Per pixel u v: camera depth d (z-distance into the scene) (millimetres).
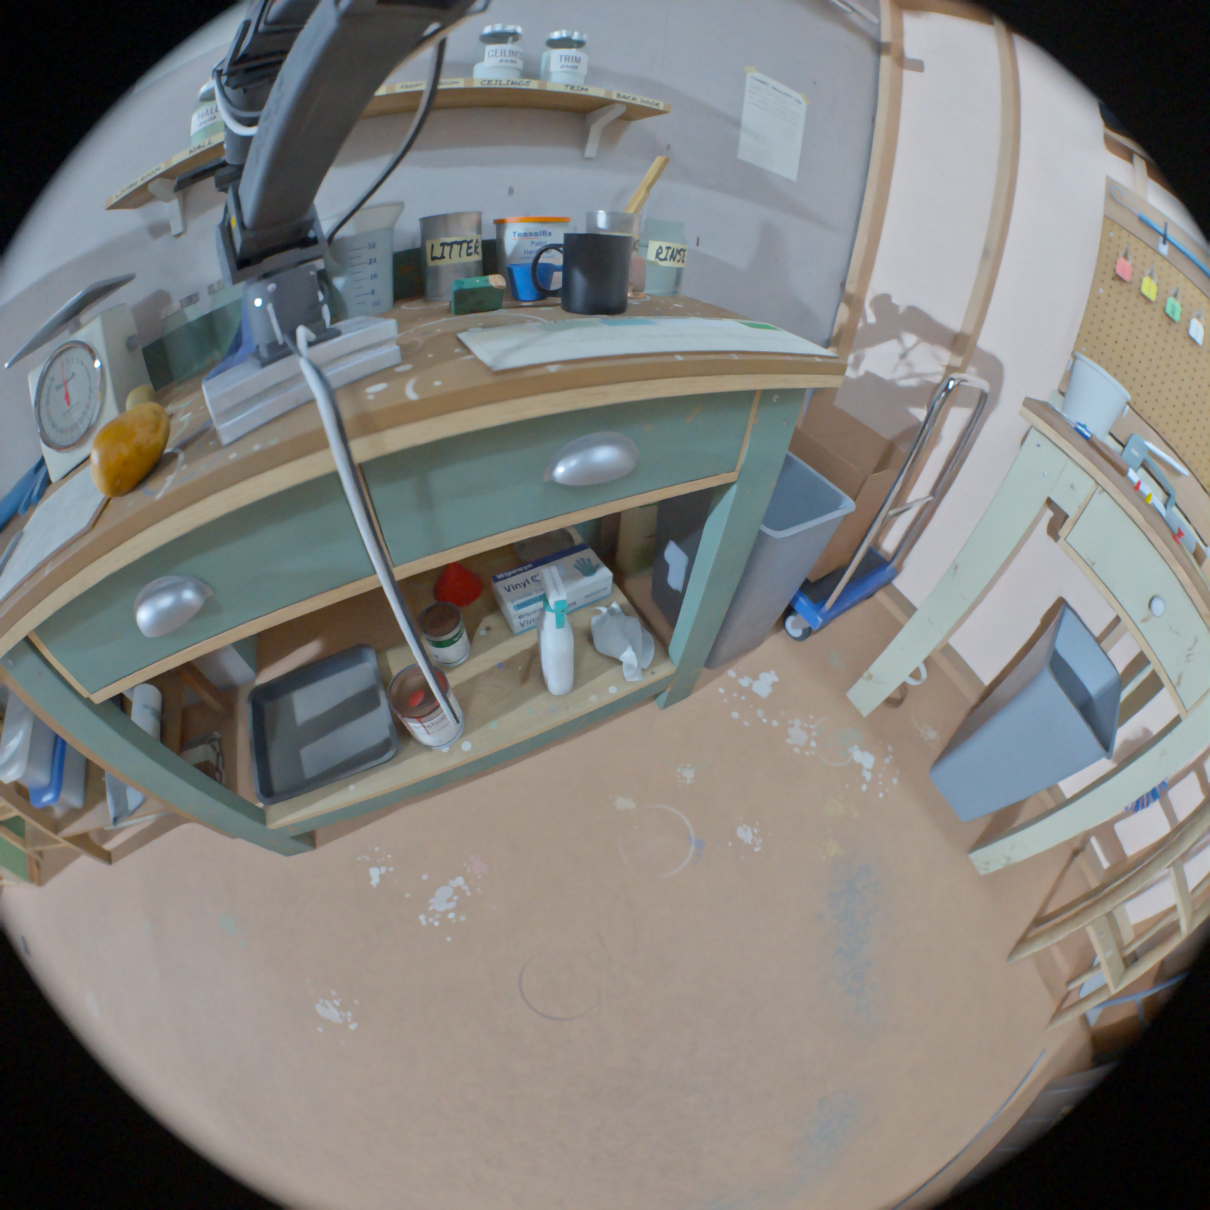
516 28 211
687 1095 399
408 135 140
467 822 786
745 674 1088
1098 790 374
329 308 506
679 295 610
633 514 1133
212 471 191
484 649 852
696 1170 240
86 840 348
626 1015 535
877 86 409
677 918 679
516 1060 448
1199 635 169
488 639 869
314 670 732
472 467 340
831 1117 294
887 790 860
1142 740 453
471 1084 391
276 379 218
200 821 531
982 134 304
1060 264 383
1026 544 816
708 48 341
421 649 373
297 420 230
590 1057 466
